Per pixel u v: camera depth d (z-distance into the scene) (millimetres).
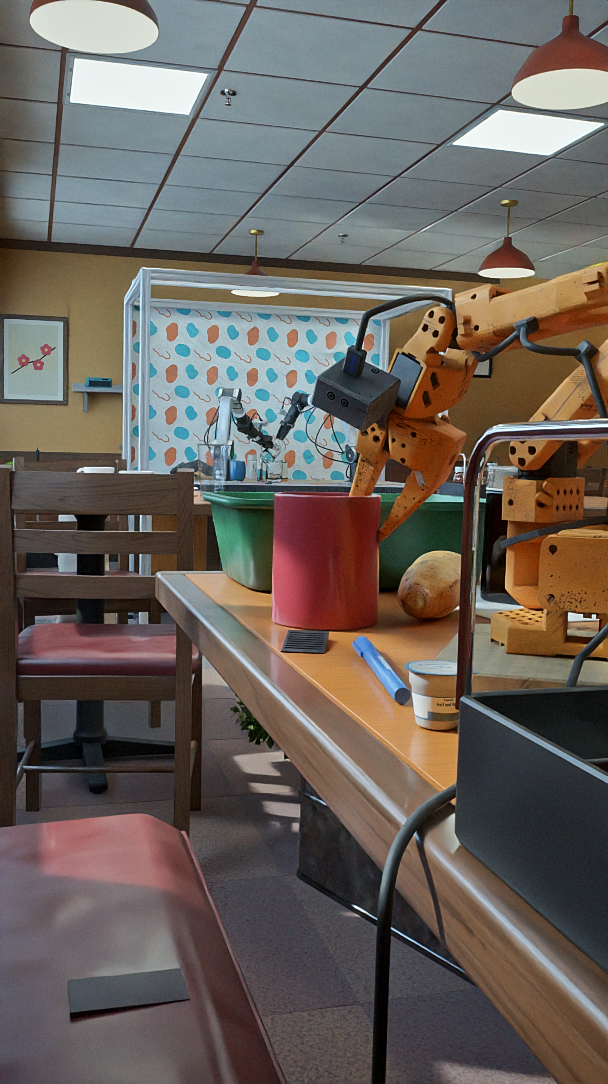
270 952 1749
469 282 8316
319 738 454
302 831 2045
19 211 6472
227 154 5136
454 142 4846
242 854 2176
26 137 4914
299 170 5398
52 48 3802
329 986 1640
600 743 342
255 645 659
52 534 1933
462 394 706
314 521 714
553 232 6721
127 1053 690
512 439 292
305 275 7951
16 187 5874
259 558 894
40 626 2322
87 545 1935
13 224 6860
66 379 7528
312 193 5873
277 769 2769
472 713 313
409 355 676
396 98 4266
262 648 649
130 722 3210
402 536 919
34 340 7453
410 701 519
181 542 1954
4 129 4794
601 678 523
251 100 4331
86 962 814
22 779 2630
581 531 589
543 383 8578
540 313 609
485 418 8469
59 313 7491
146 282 4234
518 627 579
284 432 4932
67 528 3415
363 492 735
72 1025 725
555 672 535
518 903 285
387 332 5396
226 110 4466
